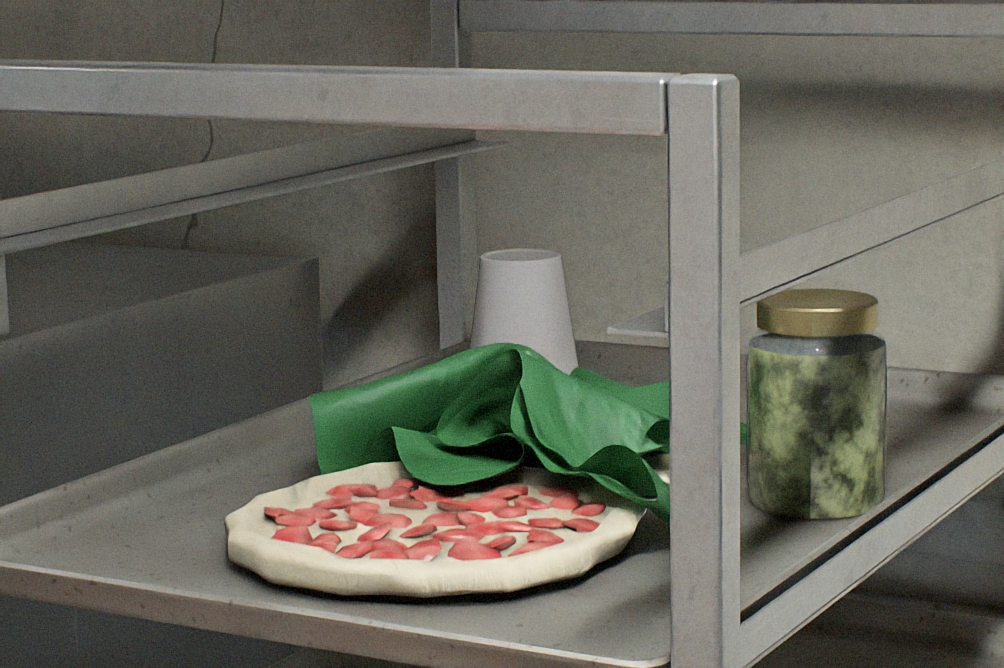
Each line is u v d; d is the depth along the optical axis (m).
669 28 1.647
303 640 1.120
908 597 1.743
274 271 1.802
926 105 1.667
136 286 1.742
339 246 1.942
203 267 1.825
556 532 1.254
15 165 2.102
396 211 1.907
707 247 0.963
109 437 1.635
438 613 1.175
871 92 1.685
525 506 1.301
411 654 1.088
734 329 0.982
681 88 0.956
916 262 1.692
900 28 1.562
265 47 1.942
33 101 1.128
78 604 1.191
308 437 1.555
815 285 1.735
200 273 1.796
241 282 1.764
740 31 1.621
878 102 1.684
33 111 1.132
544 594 1.203
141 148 2.027
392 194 1.906
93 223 1.354
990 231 1.660
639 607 1.177
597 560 1.225
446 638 1.066
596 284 1.827
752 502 1.362
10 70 1.132
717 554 0.988
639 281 1.808
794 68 1.712
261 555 1.214
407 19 1.869
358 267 1.936
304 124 1.937
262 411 1.802
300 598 1.205
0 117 2.100
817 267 1.131
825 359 1.311
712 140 0.953
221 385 1.751
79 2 2.032
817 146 1.714
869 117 1.690
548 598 1.196
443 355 1.726
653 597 1.194
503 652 1.059
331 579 1.186
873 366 1.324
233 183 1.491
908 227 1.248
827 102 1.704
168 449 1.436
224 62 1.966
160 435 1.688
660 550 1.278
